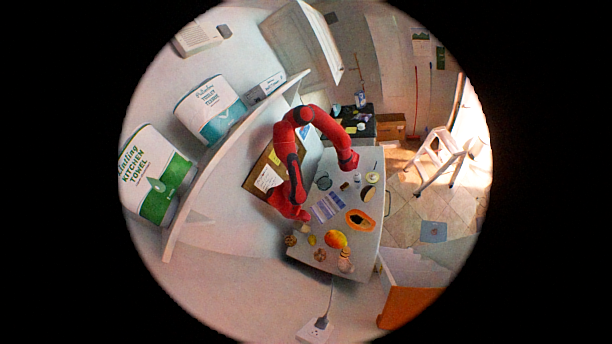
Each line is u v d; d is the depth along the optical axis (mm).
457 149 597
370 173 791
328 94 1561
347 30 866
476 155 735
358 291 445
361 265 521
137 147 115
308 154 1118
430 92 966
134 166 111
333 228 741
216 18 233
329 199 872
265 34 525
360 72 1272
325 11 705
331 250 654
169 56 166
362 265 518
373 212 685
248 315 142
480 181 626
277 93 451
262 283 338
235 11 286
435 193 1051
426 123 1407
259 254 635
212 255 355
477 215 504
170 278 105
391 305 163
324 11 707
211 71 351
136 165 116
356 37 911
